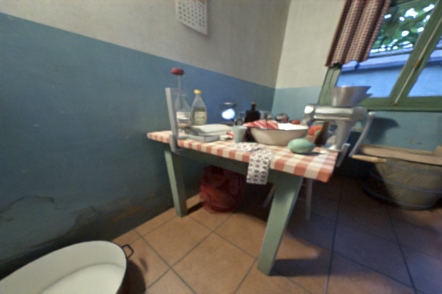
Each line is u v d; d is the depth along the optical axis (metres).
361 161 1.619
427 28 1.113
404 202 1.155
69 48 0.517
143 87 0.731
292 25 1.538
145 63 0.705
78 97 0.572
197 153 0.694
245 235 0.920
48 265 0.625
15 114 0.477
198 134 0.666
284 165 0.384
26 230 0.583
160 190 1.015
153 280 0.673
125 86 0.674
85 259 0.701
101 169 0.709
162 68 0.769
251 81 1.412
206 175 0.952
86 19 0.525
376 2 1.102
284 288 0.651
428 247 0.858
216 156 0.624
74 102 0.569
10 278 0.541
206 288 0.647
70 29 0.505
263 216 1.084
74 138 0.602
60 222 0.656
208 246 0.843
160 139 0.713
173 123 0.602
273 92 1.847
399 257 0.797
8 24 0.420
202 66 0.948
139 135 0.791
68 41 0.510
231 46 1.079
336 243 0.874
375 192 1.288
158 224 0.995
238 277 0.691
